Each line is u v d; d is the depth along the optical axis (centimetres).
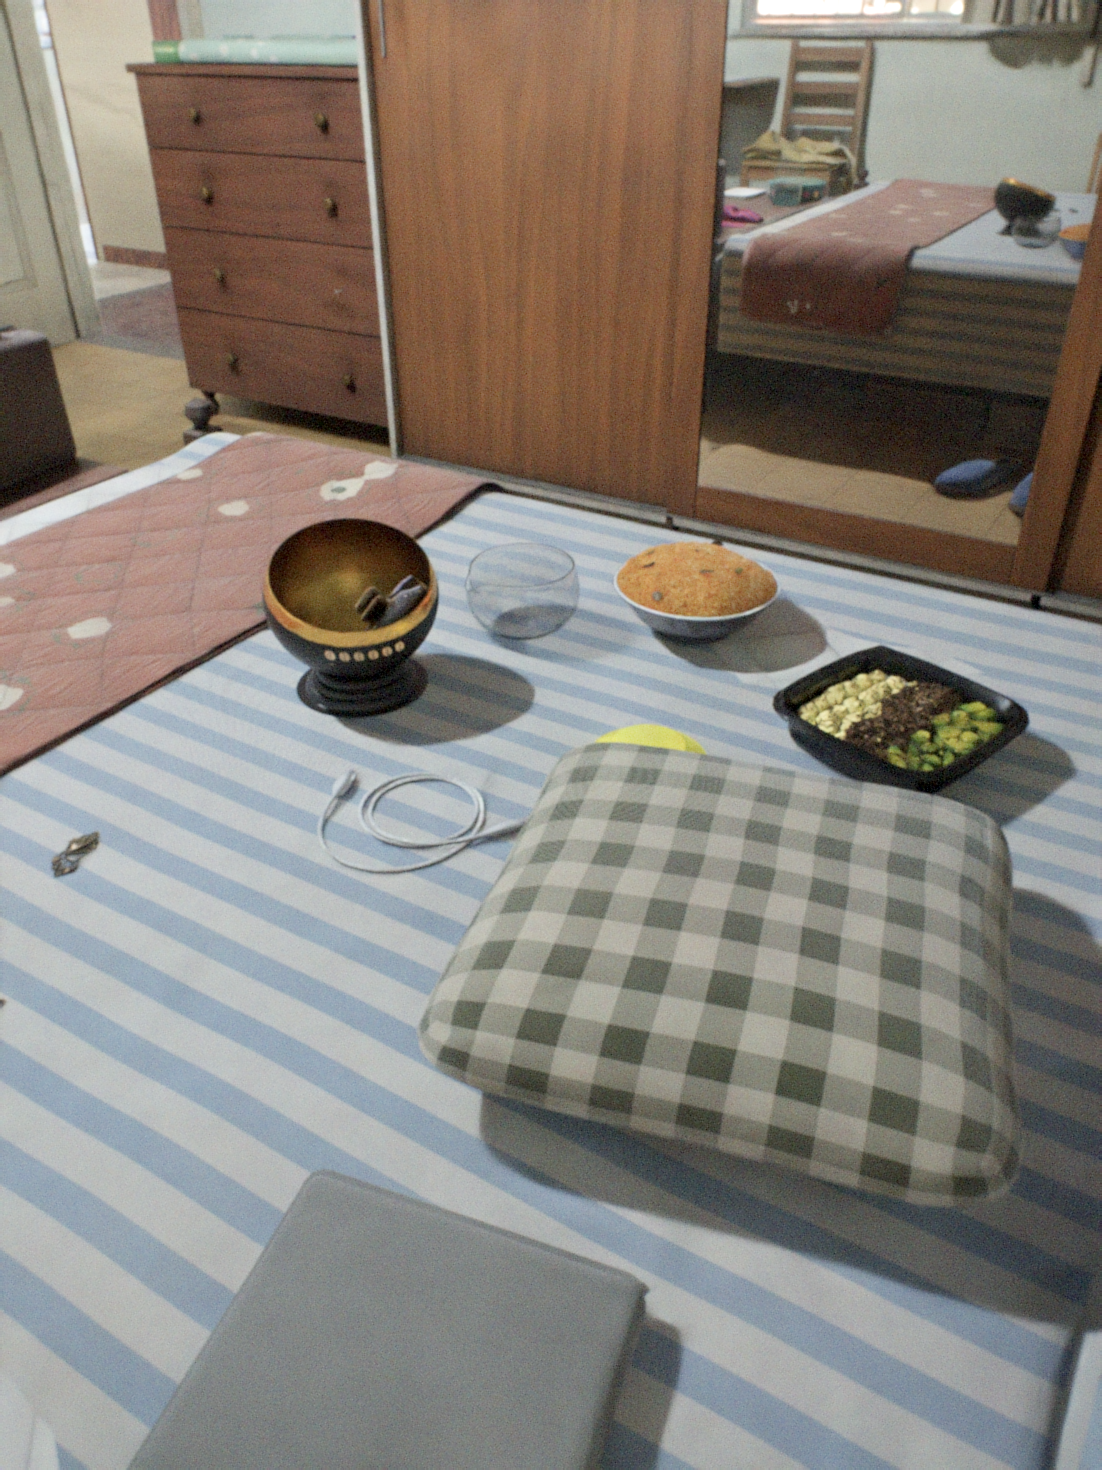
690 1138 63.4
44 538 146.0
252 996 79.3
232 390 339.1
